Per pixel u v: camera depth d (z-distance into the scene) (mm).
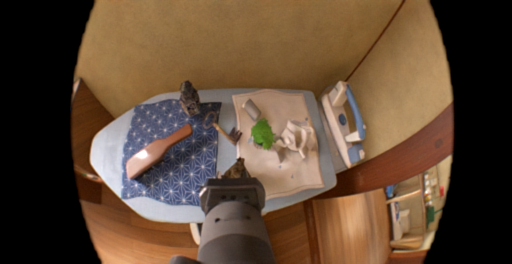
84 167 162
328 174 402
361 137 372
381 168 403
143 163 237
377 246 1036
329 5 294
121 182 220
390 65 343
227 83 501
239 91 435
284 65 481
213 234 96
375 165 437
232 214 115
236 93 429
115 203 598
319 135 452
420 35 173
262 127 345
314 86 621
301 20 336
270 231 950
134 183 237
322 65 505
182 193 278
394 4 232
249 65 452
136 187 236
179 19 257
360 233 1081
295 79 558
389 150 368
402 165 300
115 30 169
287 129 353
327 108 499
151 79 367
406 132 292
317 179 383
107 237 415
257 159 365
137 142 278
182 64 372
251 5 284
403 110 303
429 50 148
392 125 359
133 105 424
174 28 270
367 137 493
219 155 342
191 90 301
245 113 409
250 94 439
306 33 375
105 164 207
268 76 516
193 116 361
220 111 391
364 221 1149
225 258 74
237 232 98
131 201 217
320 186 378
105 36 154
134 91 370
